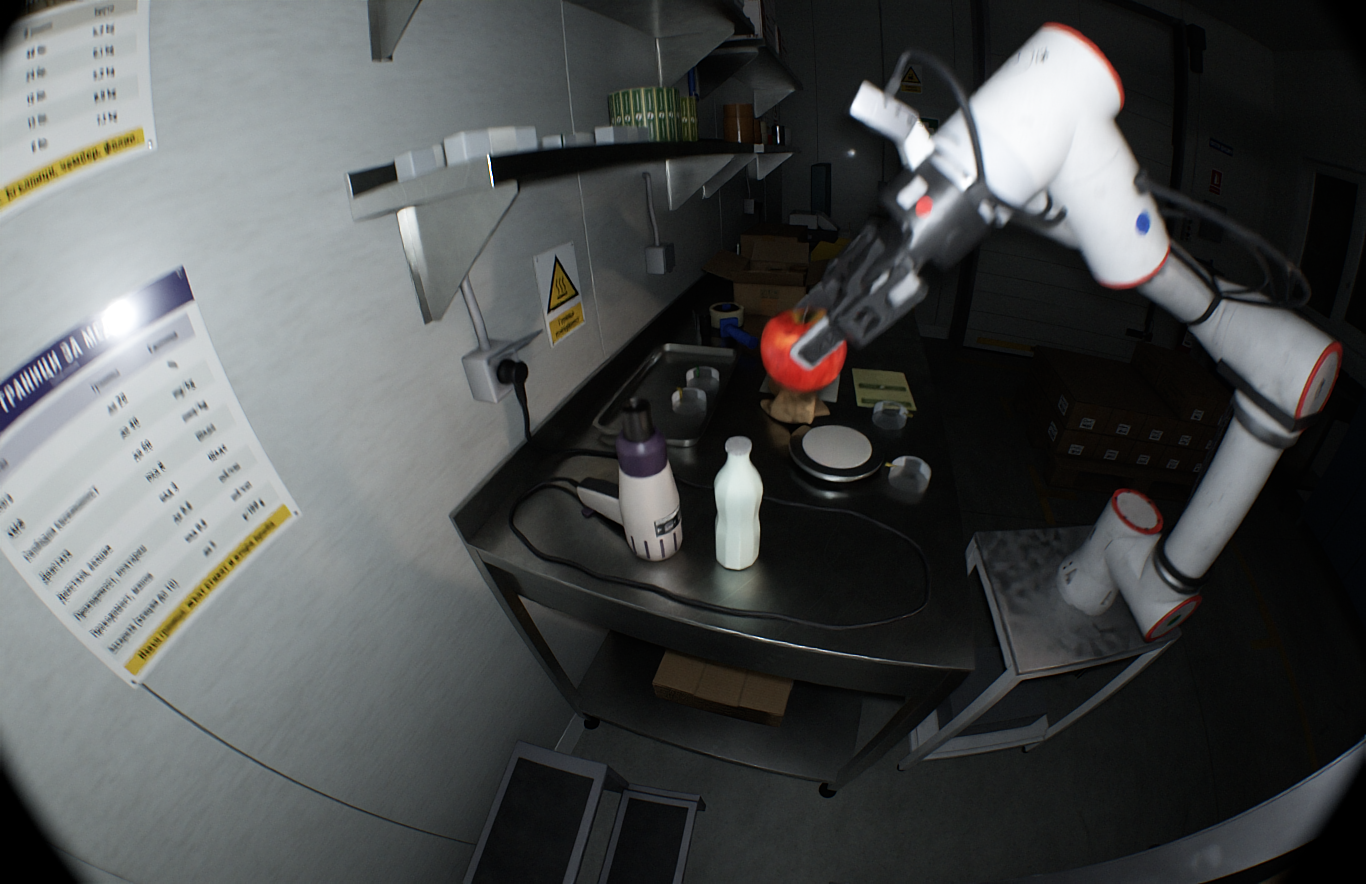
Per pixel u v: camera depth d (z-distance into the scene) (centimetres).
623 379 105.6
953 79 17.9
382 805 43.0
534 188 69.3
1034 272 252.2
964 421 225.0
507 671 77.3
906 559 55.5
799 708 95.8
